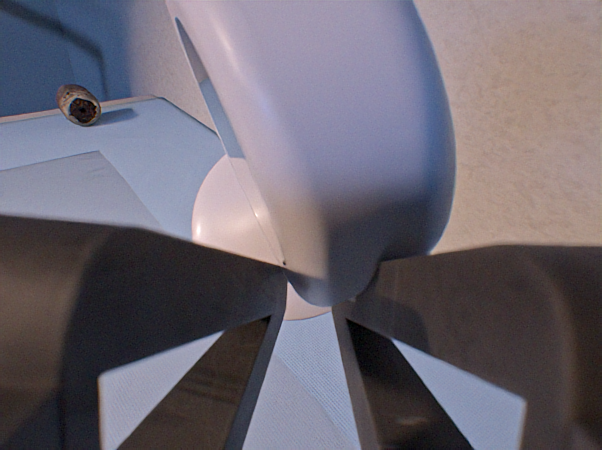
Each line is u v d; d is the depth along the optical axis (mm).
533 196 238
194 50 59
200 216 144
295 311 138
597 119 202
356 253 56
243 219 140
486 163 254
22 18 991
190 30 52
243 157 58
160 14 559
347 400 230
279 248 68
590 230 220
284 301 97
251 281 63
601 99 199
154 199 397
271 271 78
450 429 60
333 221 51
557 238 235
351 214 51
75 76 1092
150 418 60
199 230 143
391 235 56
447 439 58
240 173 82
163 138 514
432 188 54
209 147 495
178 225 363
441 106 51
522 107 228
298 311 138
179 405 62
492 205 260
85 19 851
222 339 76
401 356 73
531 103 224
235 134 55
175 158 470
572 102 208
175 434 57
